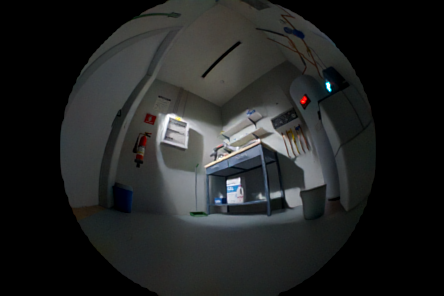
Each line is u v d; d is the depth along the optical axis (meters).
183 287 0.068
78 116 0.154
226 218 1.253
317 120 0.750
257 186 1.730
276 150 1.601
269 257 0.206
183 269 0.163
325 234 0.156
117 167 1.116
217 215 1.590
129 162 1.276
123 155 1.236
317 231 0.226
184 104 2.351
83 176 0.273
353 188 0.169
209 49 1.580
